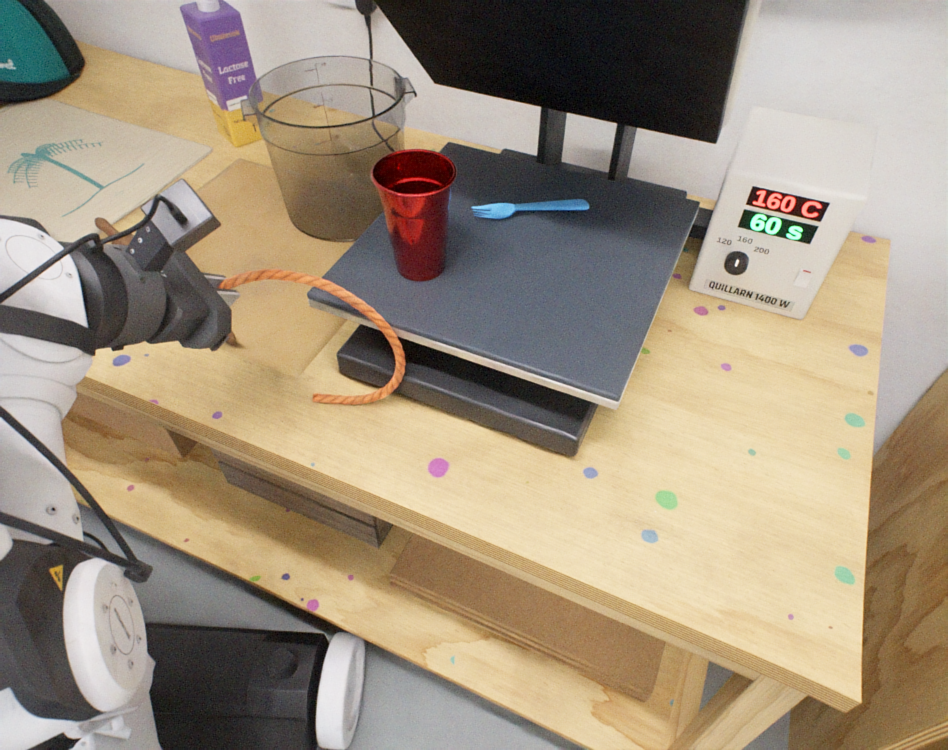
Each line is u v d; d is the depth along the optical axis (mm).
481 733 1332
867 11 896
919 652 954
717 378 864
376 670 1410
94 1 1442
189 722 1192
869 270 1007
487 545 717
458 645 1228
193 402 836
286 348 897
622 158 982
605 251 831
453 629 1247
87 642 332
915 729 920
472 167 957
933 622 942
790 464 777
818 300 963
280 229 1072
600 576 685
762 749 1320
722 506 740
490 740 1324
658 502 743
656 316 941
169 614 1489
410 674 1404
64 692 318
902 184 1015
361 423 814
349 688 1297
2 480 397
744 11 534
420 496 746
